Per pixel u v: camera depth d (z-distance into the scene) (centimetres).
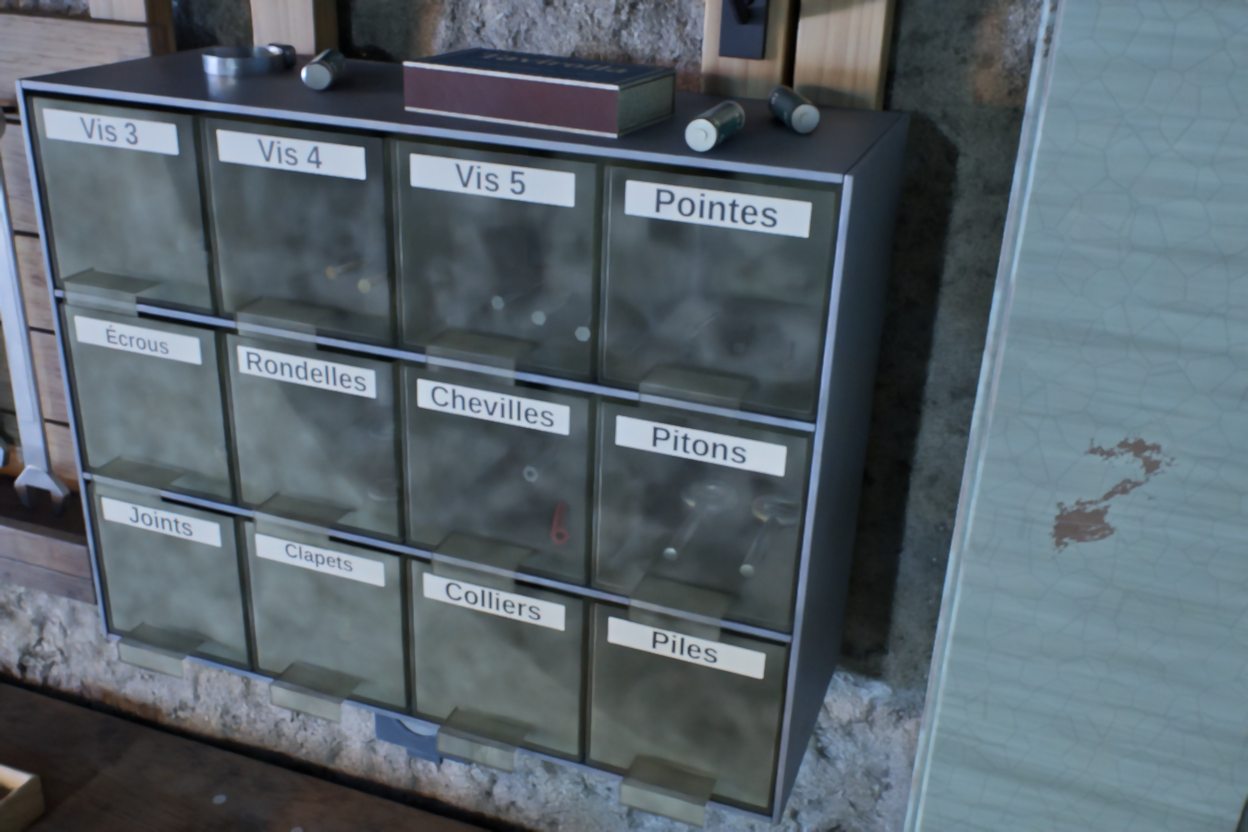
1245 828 30.7
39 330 86.3
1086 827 31.3
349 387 60.8
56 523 86.7
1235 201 24.8
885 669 78.0
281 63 65.8
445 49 72.8
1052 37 26.9
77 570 80.1
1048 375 27.4
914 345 69.5
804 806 85.3
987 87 62.8
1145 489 27.6
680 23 67.8
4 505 88.8
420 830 93.8
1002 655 30.4
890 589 76.0
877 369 70.8
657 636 59.9
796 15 64.2
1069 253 26.3
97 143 60.6
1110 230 25.8
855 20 61.2
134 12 75.7
